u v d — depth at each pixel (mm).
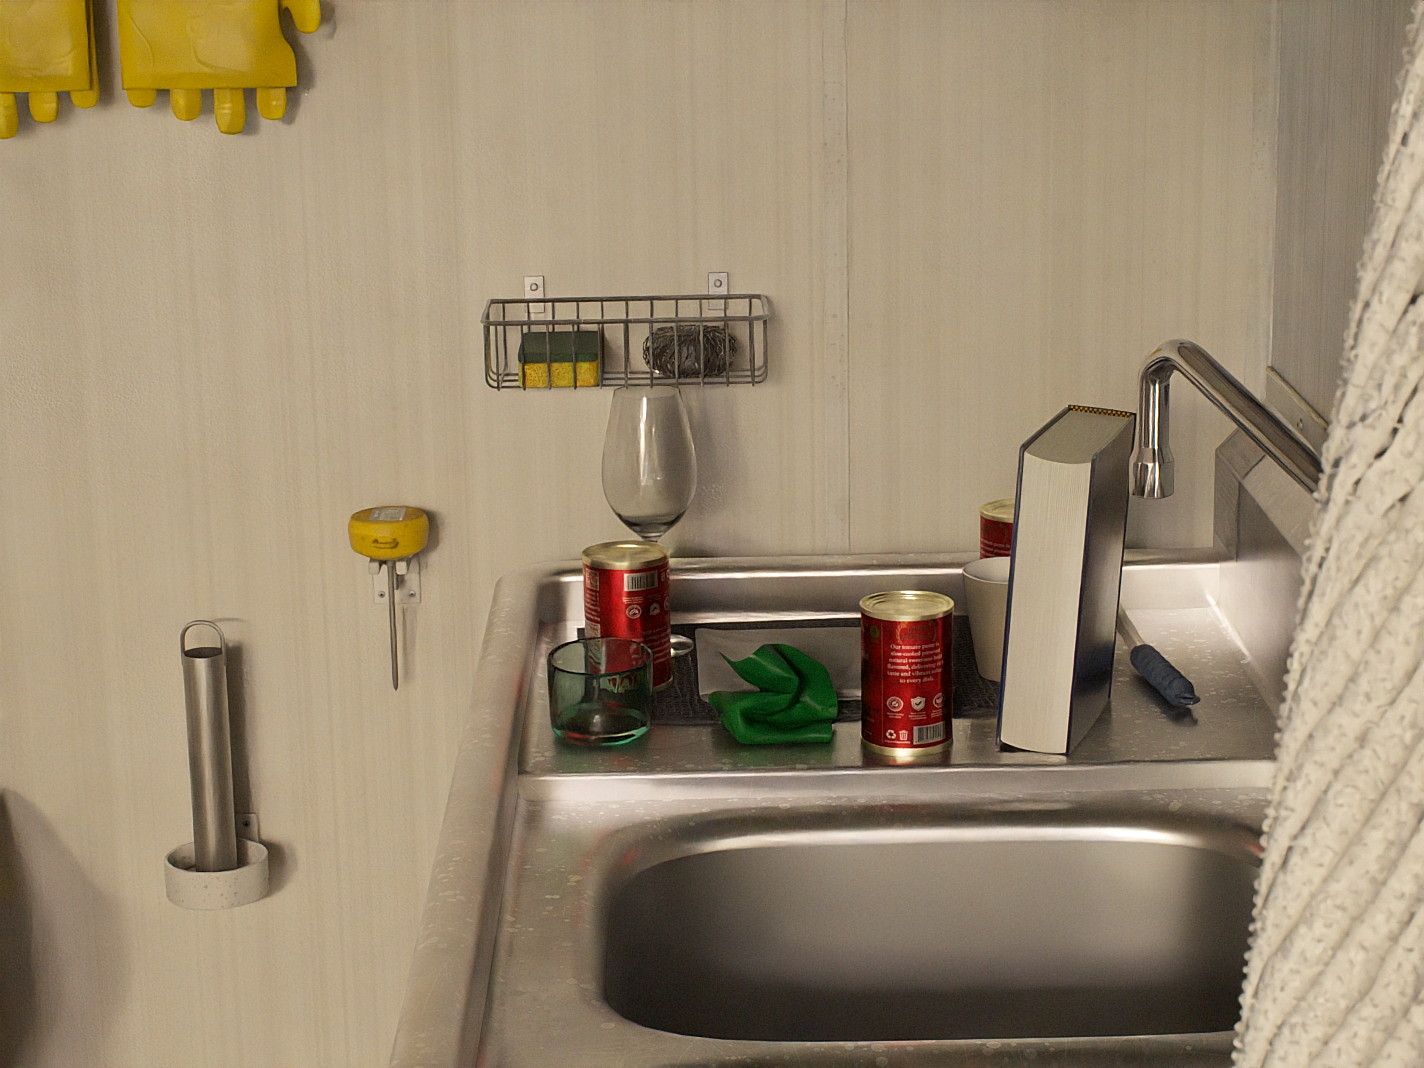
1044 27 2628
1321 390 2475
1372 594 561
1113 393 2710
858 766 2288
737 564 2687
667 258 2675
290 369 2696
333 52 2626
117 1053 2860
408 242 2669
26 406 2702
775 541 2741
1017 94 2642
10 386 2697
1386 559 559
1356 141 2329
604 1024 1882
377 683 2771
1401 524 558
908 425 2716
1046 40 2631
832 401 2707
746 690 2435
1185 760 2290
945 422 2715
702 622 2678
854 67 2635
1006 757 2301
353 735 2783
